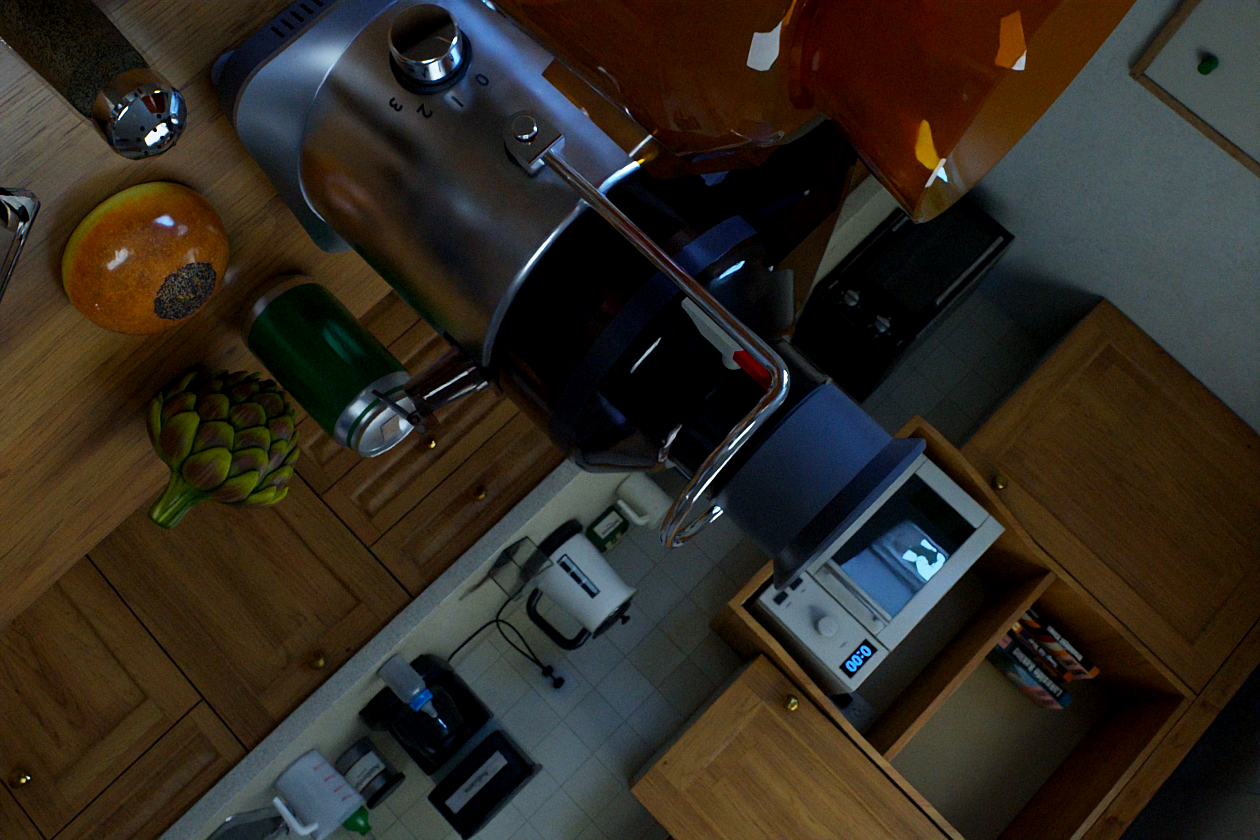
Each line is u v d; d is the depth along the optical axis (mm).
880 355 2121
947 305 2132
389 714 1899
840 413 437
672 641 2311
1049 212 2128
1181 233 1874
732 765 1929
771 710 1955
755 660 1980
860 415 444
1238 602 2000
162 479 686
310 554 1798
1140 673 2043
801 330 2331
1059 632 2101
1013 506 2058
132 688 1737
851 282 2140
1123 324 2164
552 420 452
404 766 2243
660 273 410
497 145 425
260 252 582
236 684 1731
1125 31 1645
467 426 1860
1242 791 1902
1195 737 1907
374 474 1830
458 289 445
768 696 1961
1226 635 1983
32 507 594
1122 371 2136
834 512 418
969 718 2260
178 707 1721
